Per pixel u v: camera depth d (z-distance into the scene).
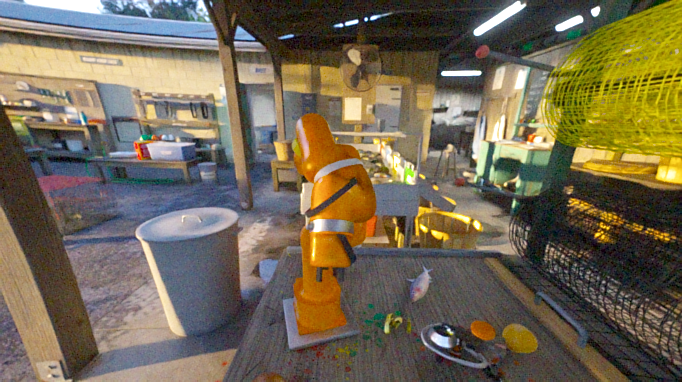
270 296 0.860
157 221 1.713
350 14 5.858
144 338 1.729
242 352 0.667
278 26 5.196
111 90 6.881
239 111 3.461
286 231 3.206
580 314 0.822
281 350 0.671
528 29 4.472
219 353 1.609
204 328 1.727
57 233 1.382
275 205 4.095
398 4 3.990
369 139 7.133
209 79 6.758
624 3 0.843
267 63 6.629
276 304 0.825
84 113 6.939
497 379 0.598
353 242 0.684
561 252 0.792
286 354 0.660
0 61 6.761
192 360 1.572
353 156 0.546
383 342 0.696
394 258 1.091
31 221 1.287
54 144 6.836
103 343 1.711
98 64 6.713
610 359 0.687
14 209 1.235
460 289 0.908
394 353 0.666
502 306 0.836
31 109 6.857
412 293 0.826
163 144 4.995
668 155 0.708
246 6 3.839
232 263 1.750
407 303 0.836
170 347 1.659
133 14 20.669
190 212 1.866
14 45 6.652
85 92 6.790
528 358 0.670
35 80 6.740
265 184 5.271
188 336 1.731
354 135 1.737
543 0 3.985
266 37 4.727
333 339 0.694
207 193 4.646
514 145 3.803
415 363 0.642
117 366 1.563
